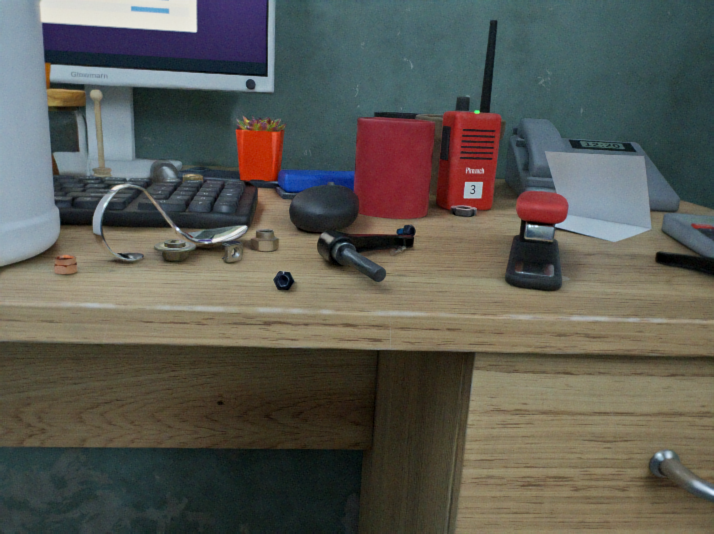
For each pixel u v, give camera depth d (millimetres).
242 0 782
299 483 1144
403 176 617
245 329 354
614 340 372
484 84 683
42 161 416
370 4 931
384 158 613
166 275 403
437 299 384
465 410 408
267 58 800
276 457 1126
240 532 1163
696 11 966
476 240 552
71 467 1103
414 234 545
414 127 606
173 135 962
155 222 532
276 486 1142
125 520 1140
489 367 394
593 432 412
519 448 411
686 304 401
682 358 401
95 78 780
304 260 456
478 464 412
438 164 767
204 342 355
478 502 420
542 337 368
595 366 399
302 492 1149
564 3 949
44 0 754
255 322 354
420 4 935
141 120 953
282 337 357
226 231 497
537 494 422
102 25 768
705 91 1000
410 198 626
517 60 967
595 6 953
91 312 346
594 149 891
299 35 936
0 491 1106
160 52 782
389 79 962
